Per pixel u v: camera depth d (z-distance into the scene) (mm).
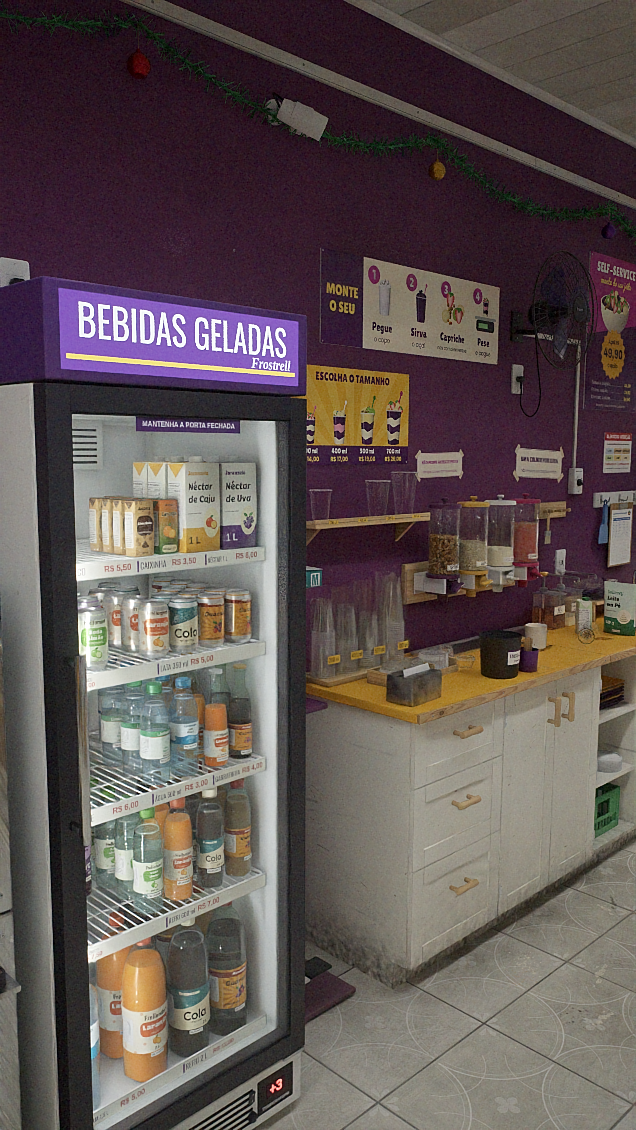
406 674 2700
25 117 2193
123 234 2410
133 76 2339
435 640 3544
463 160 3273
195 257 2579
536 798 3169
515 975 2875
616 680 3752
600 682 3402
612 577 4515
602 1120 2252
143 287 2469
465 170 3318
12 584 1755
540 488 3970
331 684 2895
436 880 2794
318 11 2811
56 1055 1814
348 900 2899
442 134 3280
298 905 2183
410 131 3159
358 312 3056
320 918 3003
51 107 2236
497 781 2971
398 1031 2593
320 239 2910
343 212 2970
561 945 3051
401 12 3013
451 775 2788
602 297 4171
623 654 3442
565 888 3450
